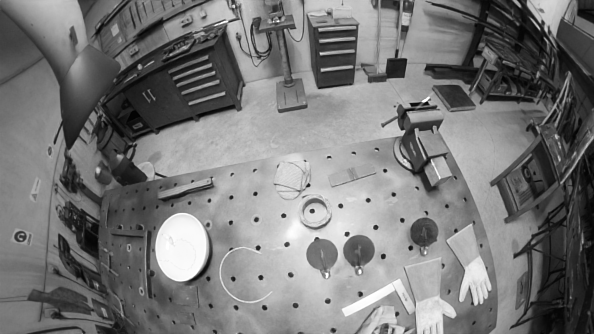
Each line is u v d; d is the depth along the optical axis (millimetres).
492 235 1218
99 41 864
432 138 600
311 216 638
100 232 579
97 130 1434
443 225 579
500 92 1866
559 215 945
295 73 2503
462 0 1529
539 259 839
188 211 663
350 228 608
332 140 1858
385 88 2245
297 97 2125
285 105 2067
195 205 676
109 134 1623
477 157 1652
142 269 495
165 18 1335
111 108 1970
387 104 2089
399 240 573
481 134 1807
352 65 1999
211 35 1467
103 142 1530
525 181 1224
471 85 2153
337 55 1874
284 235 608
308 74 2469
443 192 644
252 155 1823
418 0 1679
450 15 1803
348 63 1978
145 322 375
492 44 1439
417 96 2155
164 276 518
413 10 1814
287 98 2128
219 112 2200
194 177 744
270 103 2200
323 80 2134
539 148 875
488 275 445
